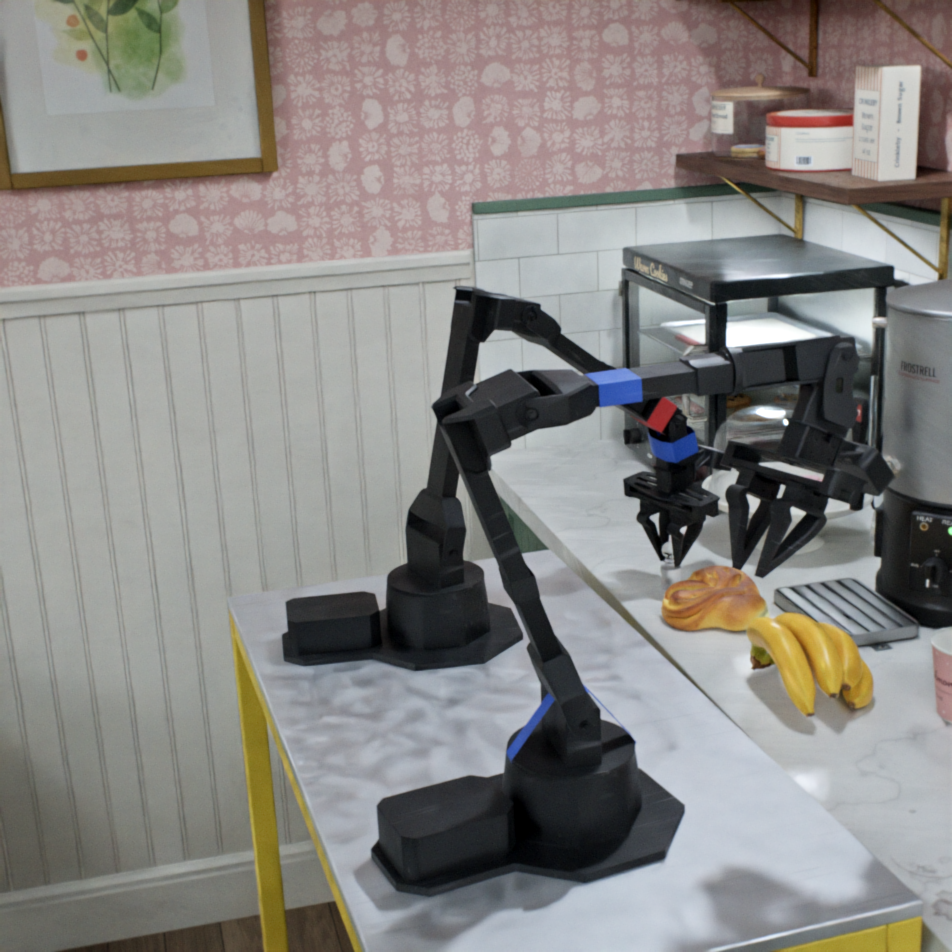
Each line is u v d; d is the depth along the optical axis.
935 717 1.668
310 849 2.905
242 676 2.030
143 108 2.424
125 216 2.479
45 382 2.523
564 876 1.330
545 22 2.561
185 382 2.583
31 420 2.536
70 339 2.513
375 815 1.453
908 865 1.387
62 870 2.795
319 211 2.558
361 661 1.804
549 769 1.361
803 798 1.449
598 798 1.356
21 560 2.602
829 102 2.557
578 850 1.360
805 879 1.315
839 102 2.523
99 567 2.641
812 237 2.646
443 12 2.513
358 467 2.709
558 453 2.728
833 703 1.712
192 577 2.693
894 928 1.275
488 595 1.990
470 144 2.590
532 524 2.434
